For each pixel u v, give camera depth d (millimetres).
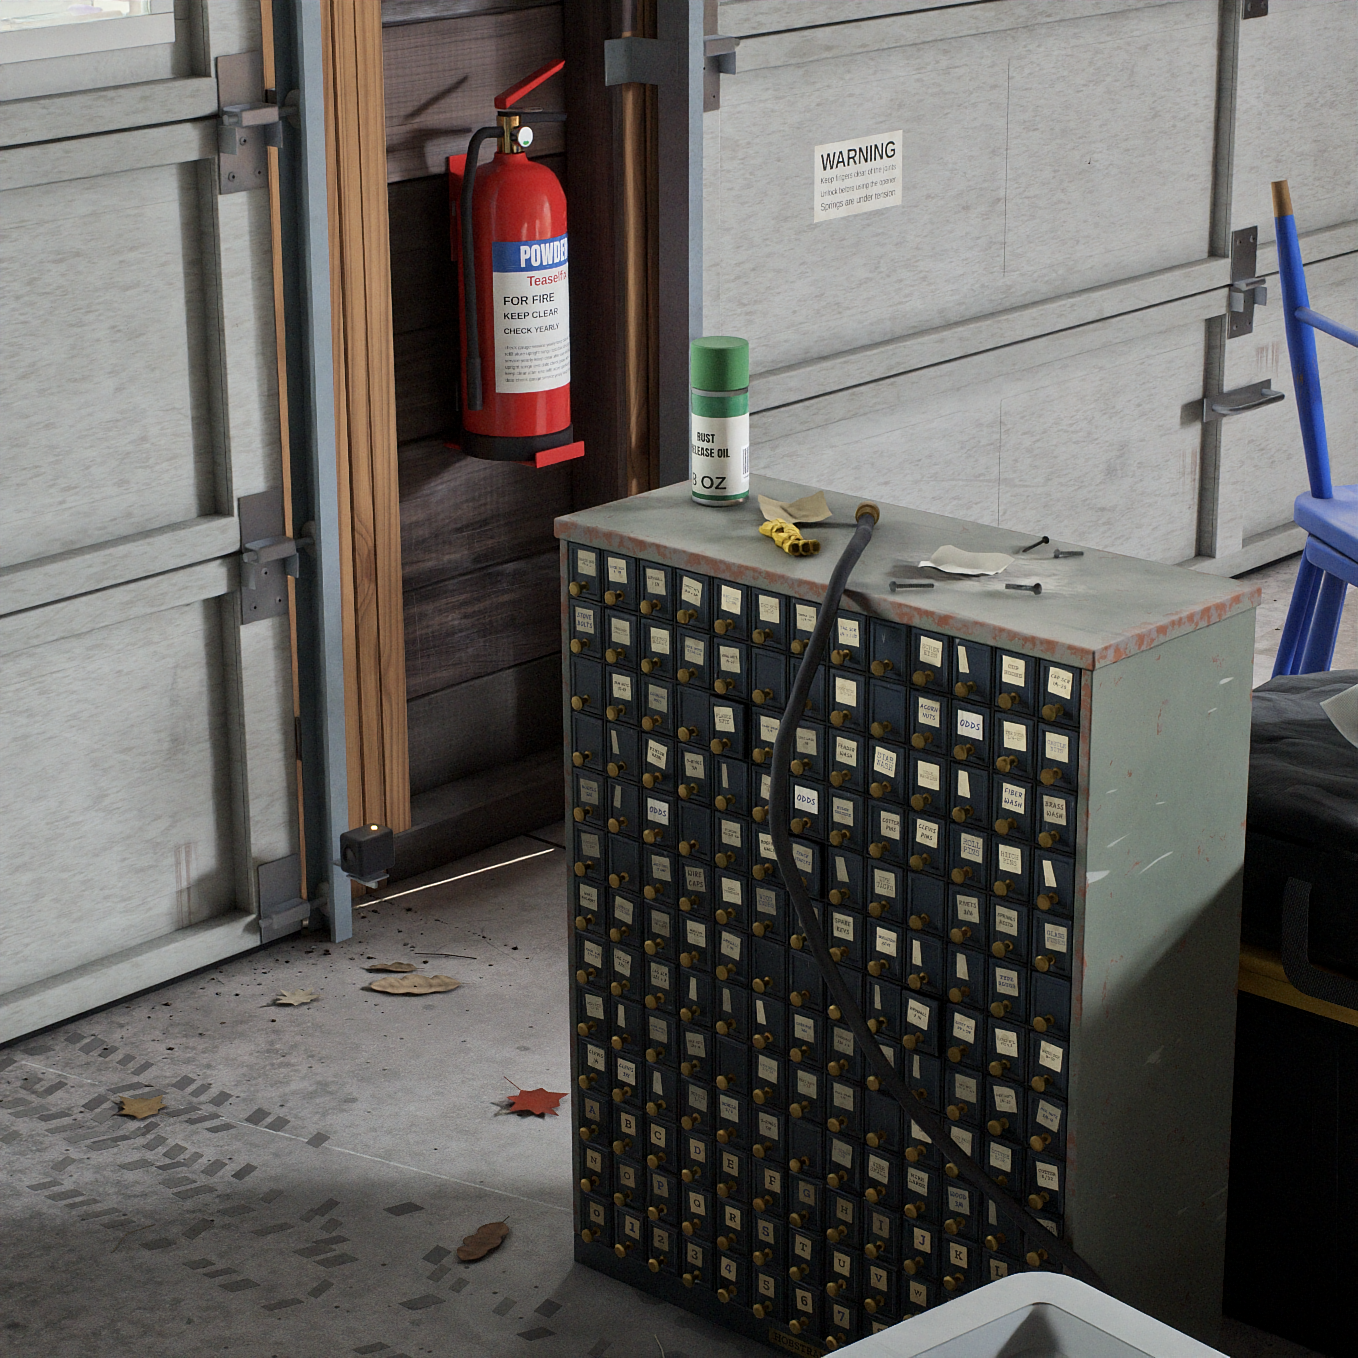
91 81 3788
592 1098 3357
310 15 3888
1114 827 2862
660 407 4574
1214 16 5425
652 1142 3310
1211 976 3035
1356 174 5850
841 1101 3113
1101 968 2893
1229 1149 3127
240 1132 3734
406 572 4485
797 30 4624
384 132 4159
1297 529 5886
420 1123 3752
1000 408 5214
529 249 4296
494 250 4295
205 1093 3832
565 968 4172
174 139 3848
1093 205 5284
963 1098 3005
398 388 4403
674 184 4456
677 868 3190
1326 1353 3237
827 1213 3161
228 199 3928
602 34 4438
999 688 2860
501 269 4301
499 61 4413
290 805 4208
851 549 2978
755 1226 3235
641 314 4578
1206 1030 3049
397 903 4385
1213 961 3032
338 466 4214
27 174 3705
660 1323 3313
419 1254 3456
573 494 4687
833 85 4753
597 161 4501
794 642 2991
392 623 4348
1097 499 5465
